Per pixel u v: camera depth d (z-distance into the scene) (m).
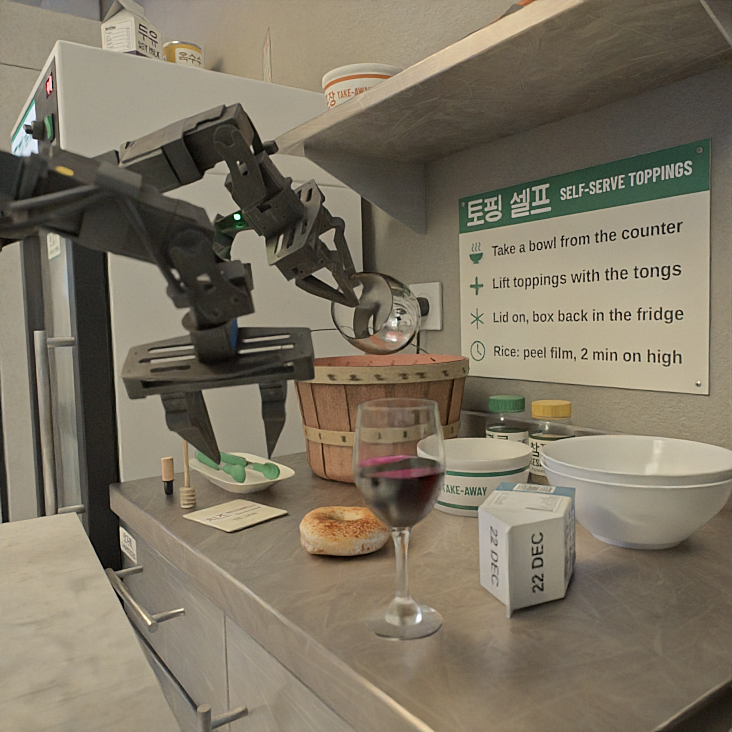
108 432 1.049
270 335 0.528
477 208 1.113
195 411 0.558
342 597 0.571
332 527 0.671
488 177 1.093
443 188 1.185
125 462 1.067
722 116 0.777
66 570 0.777
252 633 0.587
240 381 0.509
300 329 0.530
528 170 1.022
